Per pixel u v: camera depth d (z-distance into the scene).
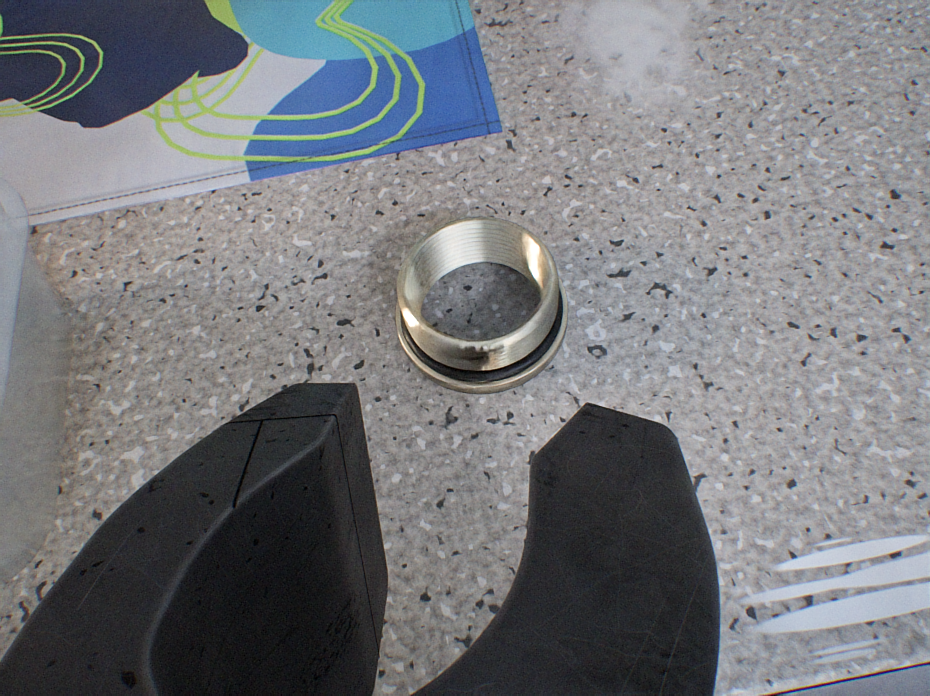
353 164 0.272
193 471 0.112
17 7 0.337
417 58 0.293
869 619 0.183
